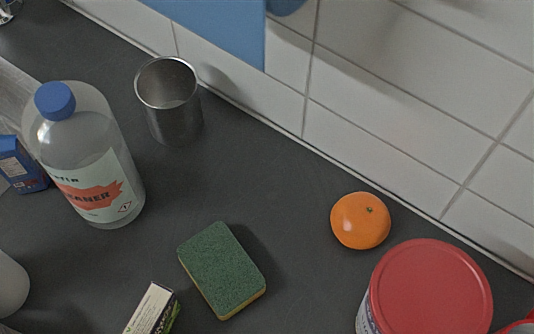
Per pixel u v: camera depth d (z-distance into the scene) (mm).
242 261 654
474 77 485
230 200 721
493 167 564
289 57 626
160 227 704
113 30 831
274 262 687
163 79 736
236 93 767
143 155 747
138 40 819
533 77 448
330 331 652
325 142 726
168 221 708
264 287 651
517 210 596
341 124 670
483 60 465
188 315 659
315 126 710
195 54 750
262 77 694
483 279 526
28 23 838
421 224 709
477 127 532
